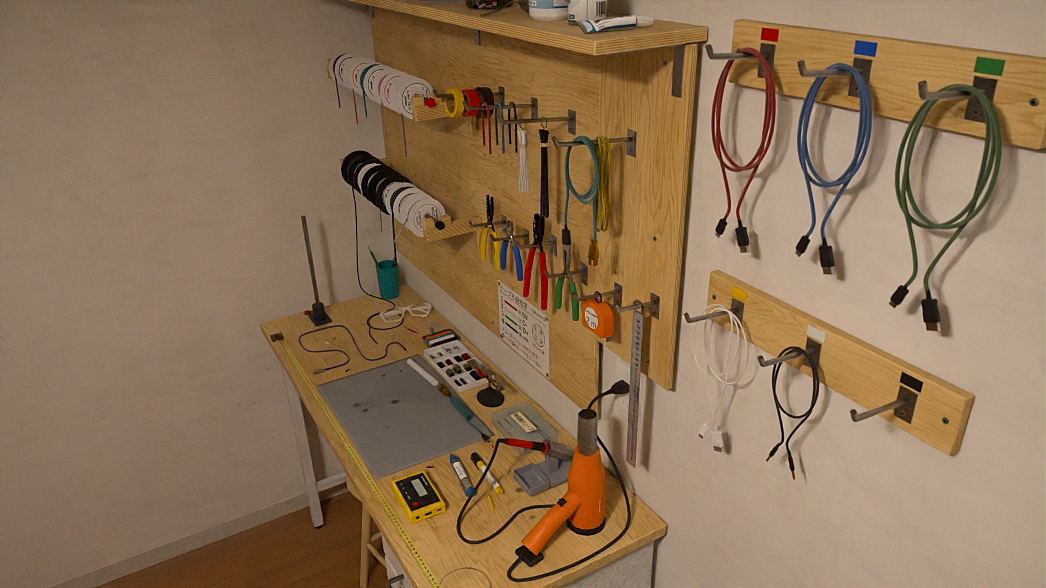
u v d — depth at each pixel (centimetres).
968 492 83.6
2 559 206.4
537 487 144.6
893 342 87.0
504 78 142.9
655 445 135.4
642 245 118.7
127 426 210.1
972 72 69.9
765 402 108.0
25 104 170.0
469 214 172.3
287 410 234.1
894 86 76.9
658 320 120.1
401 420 168.1
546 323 153.0
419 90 155.0
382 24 188.5
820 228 86.3
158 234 195.0
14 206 176.4
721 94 92.5
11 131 170.6
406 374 184.9
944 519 87.1
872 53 78.0
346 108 207.6
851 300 90.6
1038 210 69.9
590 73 119.1
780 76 88.8
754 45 91.0
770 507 112.8
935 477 86.7
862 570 100.1
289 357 193.8
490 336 187.1
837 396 96.2
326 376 185.4
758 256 101.9
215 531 237.1
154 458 217.8
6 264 180.1
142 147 185.4
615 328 131.5
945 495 86.2
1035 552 78.6
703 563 131.8
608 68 114.9
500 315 171.3
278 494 244.1
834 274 91.8
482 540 134.7
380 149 217.1
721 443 112.6
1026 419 75.9
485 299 176.6
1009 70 67.2
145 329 202.5
